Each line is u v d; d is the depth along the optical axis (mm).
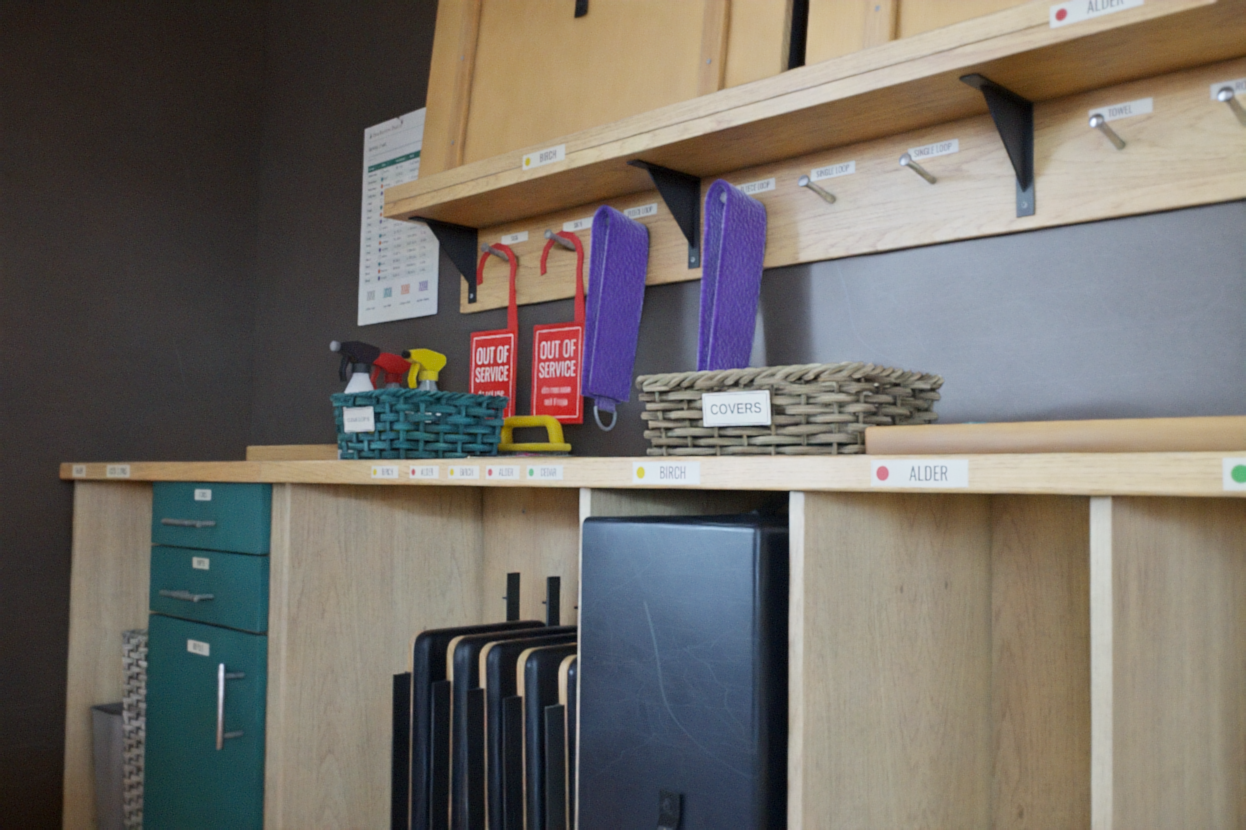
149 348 2700
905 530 1337
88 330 2603
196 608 2083
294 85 2811
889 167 1621
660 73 1779
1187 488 914
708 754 1234
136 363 2678
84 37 2614
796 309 1742
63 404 2561
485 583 2176
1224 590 1174
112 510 2594
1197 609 1118
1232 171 1308
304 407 2704
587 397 2046
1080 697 1391
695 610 1257
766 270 1784
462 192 2009
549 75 1969
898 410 1274
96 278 2619
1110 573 980
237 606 1979
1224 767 1160
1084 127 1430
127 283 2668
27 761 2484
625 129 1739
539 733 1517
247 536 1966
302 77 2787
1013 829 1440
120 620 2598
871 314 1650
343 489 1983
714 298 1725
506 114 2036
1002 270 1515
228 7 2862
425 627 2092
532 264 2140
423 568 2093
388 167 2506
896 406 1286
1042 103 1469
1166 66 1343
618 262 1882
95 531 2566
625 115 1819
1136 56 1314
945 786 1384
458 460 1563
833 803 1223
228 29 2861
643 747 1299
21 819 2472
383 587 2033
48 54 2558
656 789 1282
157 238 2721
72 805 2512
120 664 2595
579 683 1380
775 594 1218
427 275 2384
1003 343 1509
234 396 2845
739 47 1673
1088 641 1388
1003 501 1472
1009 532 1464
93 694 2552
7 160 2492
